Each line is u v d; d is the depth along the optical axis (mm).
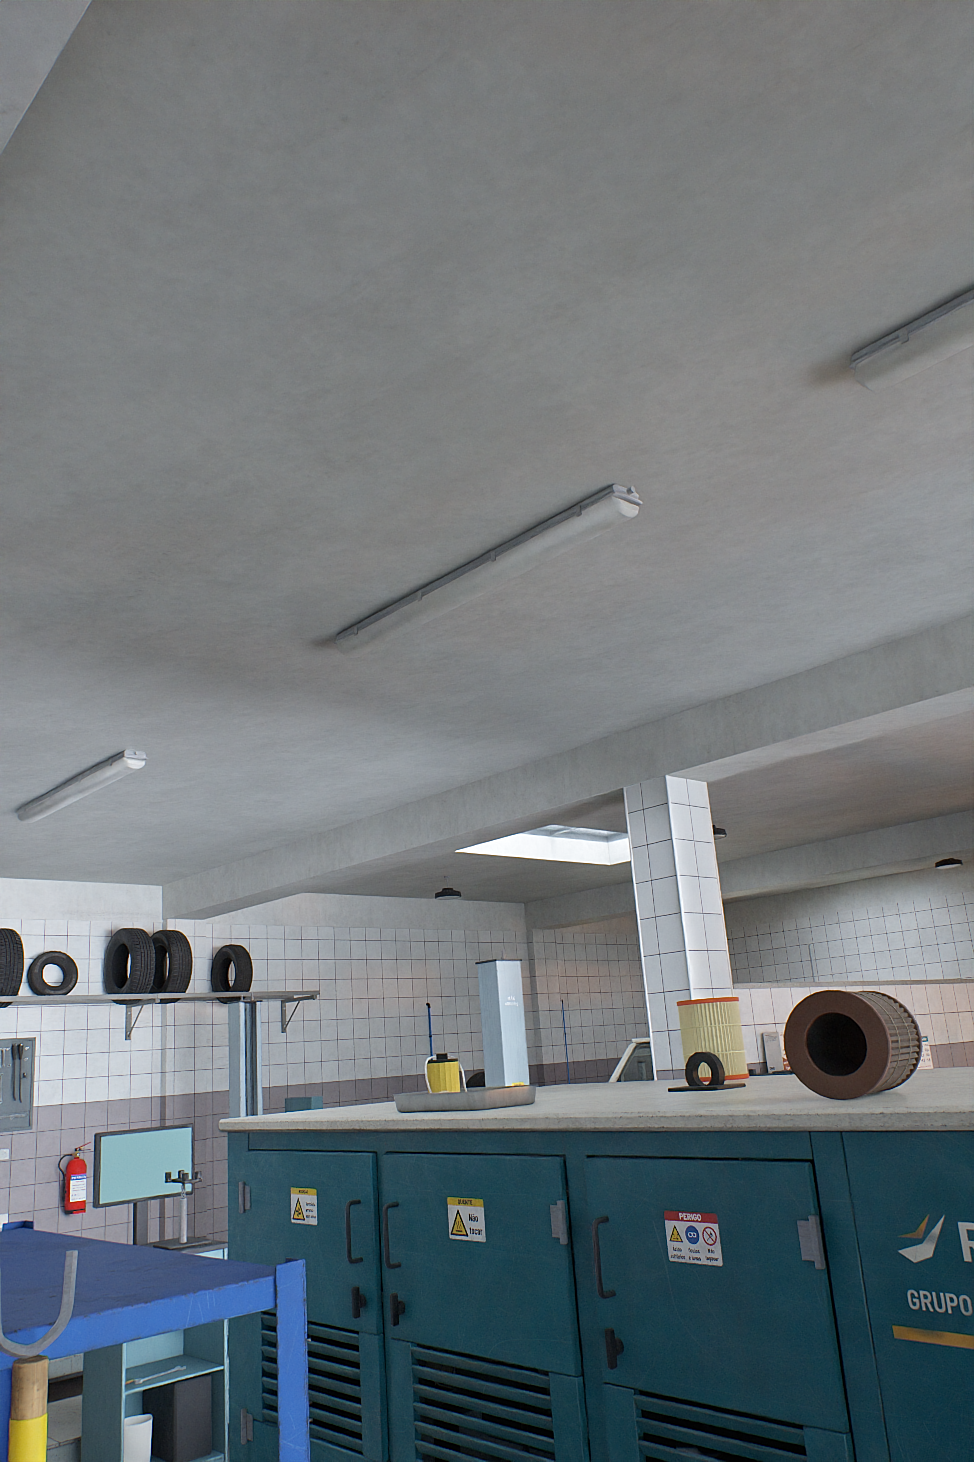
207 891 9808
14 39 1572
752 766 6124
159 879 10123
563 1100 2852
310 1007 11214
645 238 2515
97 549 3789
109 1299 1071
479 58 2031
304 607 4390
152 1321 1041
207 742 6073
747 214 2465
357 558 3999
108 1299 1071
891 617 4959
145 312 2638
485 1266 2382
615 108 2161
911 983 7380
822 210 2469
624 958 14523
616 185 2354
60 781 6634
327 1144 2881
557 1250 2240
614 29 1993
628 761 6390
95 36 1934
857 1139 1821
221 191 2293
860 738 5699
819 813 9302
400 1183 2624
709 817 6354
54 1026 9500
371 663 5057
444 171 2283
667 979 5989
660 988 6016
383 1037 11709
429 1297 2498
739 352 2959
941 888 12902
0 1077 9096
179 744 6072
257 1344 2964
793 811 9138
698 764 6018
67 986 9477
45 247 2411
